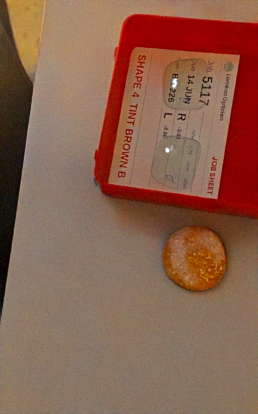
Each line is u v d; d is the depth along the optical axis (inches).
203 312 21.90
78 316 22.50
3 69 32.91
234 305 21.80
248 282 21.88
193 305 22.00
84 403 21.89
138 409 21.59
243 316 21.69
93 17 24.71
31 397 22.19
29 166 23.91
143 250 22.63
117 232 22.90
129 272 22.55
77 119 24.00
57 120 24.11
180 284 21.87
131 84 23.60
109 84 24.08
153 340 21.96
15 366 22.49
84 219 23.18
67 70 24.45
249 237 22.18
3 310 22.95
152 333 22.01
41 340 22.53
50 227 23.31
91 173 23.49
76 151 23.75
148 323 22.10
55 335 22.49
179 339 21.84
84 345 22.27
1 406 22.28
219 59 23.29
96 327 22.33
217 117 22.88
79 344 22.30
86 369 22.10
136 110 23.38
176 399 21.47
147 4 24.48
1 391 22.39
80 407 21.88
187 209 22.69
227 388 21.31
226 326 21.70
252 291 21.81
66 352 22.32
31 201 23.62
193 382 21.50
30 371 22.37
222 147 22.63
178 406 21.42
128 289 22.43
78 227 23.15
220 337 21.66
